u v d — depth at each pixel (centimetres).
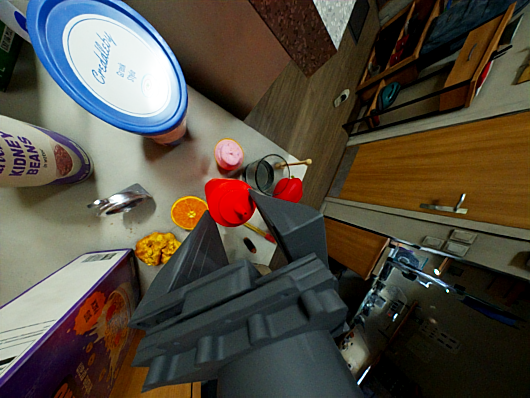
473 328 127.6
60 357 9.8
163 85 10.2
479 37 71.2
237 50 13.6
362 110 147.4
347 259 128.7
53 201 15.4
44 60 7.2
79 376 11.3
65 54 7.6
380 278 115.4
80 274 14.5
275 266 160.5
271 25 10.7
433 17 92.5
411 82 110.4
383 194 114.3
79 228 17.3
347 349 213.8
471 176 76.7
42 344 8.6
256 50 13.0
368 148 134.2
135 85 9.4
